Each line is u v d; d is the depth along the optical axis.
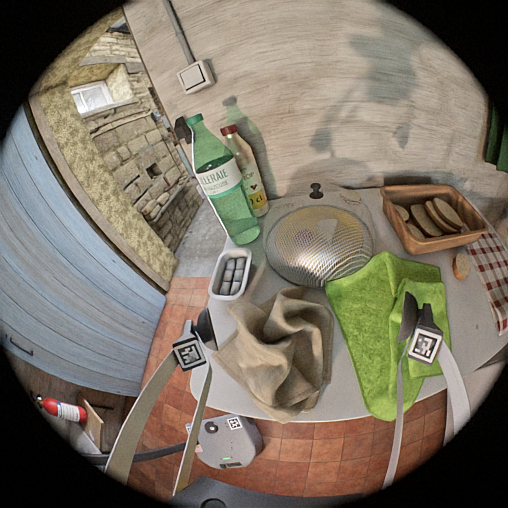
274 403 0.158
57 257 0.472
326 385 0.176
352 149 0.377
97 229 0.794
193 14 0.115
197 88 0.265
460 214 0.233
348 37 0.142
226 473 0.310
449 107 0.154
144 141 1.281
